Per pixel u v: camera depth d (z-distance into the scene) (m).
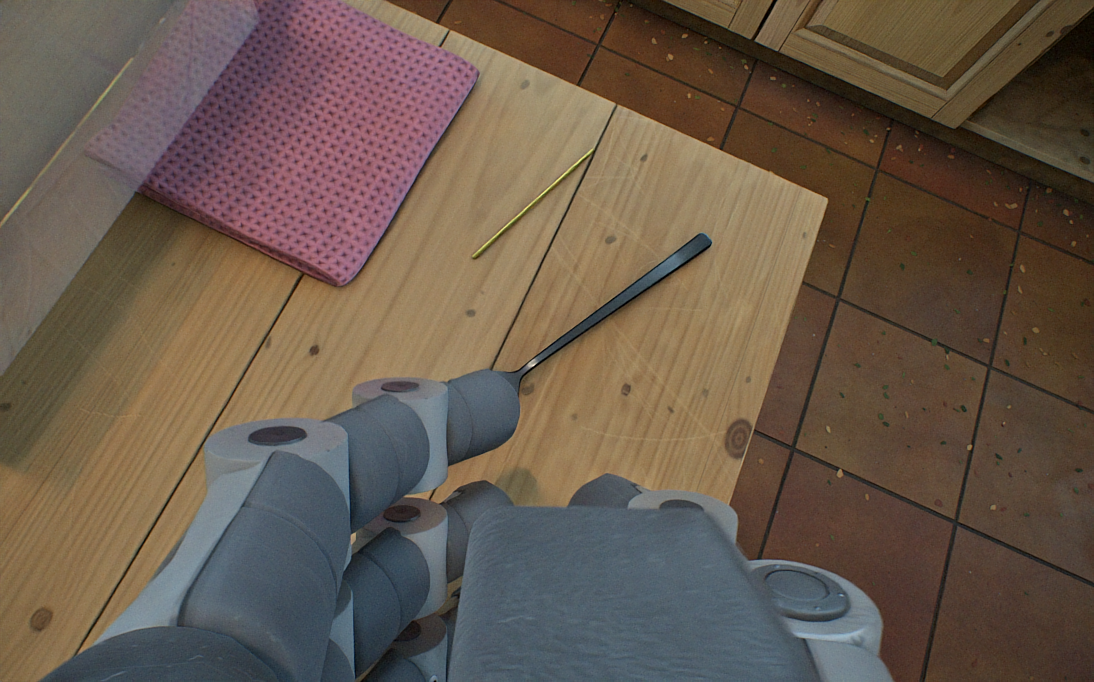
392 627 0.138
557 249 0.392
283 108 0.385
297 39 0.399
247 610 0.069
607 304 0.376
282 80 0.390
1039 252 1.498
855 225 1.466
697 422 0.371
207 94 0.382
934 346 1.401
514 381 0.360
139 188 0.368
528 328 0.376
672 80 1.523
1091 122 1.488
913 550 1.271
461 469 0.350
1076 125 1.481
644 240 0.400
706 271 0.398
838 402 1.342
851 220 1.468
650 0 1.545
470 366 0.366
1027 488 1.333
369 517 0.130
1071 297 1.473
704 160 0.421
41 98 0.349
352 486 0.123
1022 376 1.404
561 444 0.359
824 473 1.296
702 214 0.409
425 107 0.393
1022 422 1.373
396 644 0.164
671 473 0.361
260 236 0.360
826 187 1.486
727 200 0.414
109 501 0.327
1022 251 1.494
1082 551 1.307
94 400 0.339
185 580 0.073
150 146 0.367
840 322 1.394
